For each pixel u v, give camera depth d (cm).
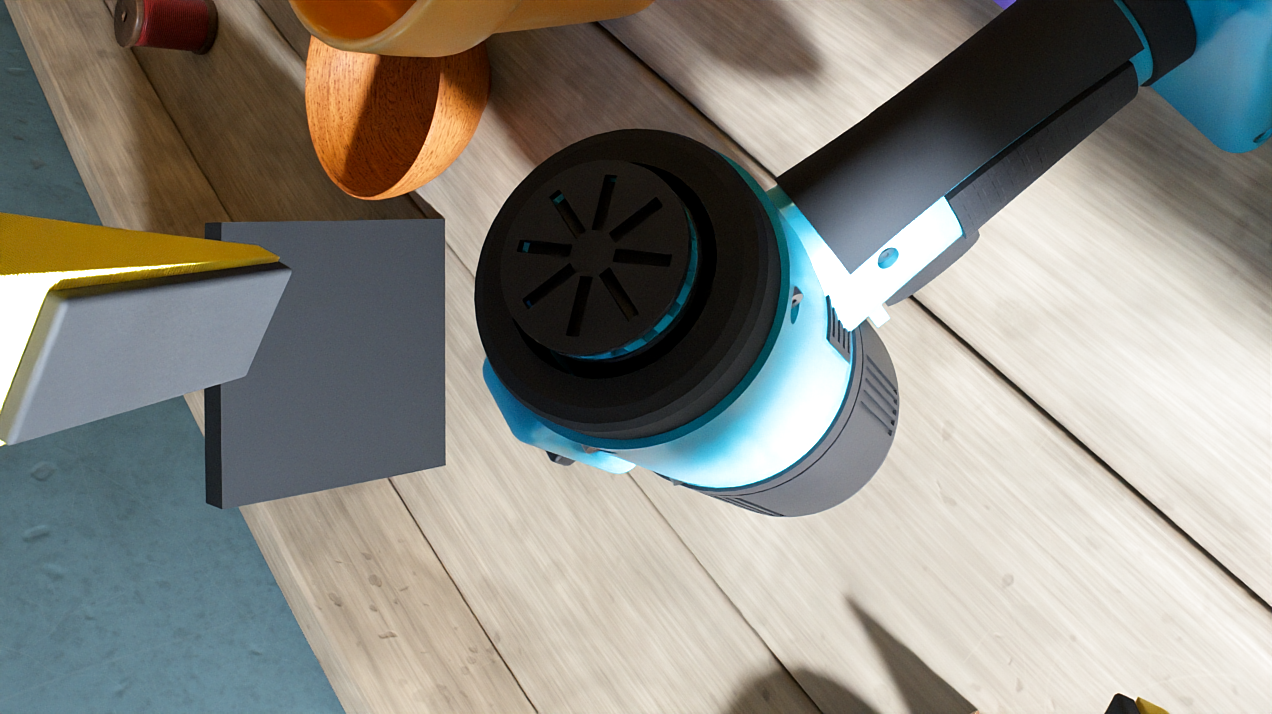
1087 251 33.9
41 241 8.2
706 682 43.2
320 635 48.6
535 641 50.2
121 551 49.5
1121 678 32.4
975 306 36.3
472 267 54.7
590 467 48.3
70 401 8.2
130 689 44.0
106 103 77.1
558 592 49.3
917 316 37.7
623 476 46.9
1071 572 33.7
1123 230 33.2
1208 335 31.4
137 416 57.1
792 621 40.6
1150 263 32.6
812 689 39.8
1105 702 32.6
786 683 40.7
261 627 49.6
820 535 40.0
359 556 52.9
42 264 7.8
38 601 45.4
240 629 49.0
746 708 41.8
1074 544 33.7
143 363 9.0
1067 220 34.4
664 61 46.5
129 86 80.5
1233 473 30.7
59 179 71.1
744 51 43.5
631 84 47.7
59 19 84.1
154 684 44.7
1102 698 32.7
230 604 49.9
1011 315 35.5
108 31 86.0
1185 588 31.3
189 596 49.2
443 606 52.5
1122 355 33.0
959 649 36.0
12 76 78.7
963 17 37.2
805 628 40.2
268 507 53.0
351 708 46.8
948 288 37.0
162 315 9.0
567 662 48.7
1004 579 35.1
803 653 40.2
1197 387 31.5
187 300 9.2
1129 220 33.1
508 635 51.5
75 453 53.1
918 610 37.1
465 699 48.5
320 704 47.5
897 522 37.9
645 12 47.4
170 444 56.5
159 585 48.9
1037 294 34.9
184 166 74.8
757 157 42.8
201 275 9.5
